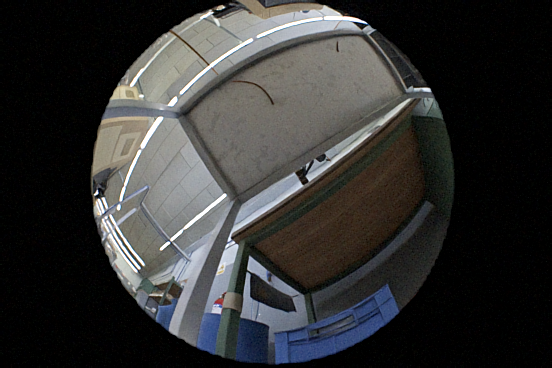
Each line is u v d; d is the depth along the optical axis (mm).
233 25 2176
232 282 390
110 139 644
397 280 431
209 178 3434
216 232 350
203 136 529
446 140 199
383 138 508
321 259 683
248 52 2557
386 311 112
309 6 510
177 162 3300
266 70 459
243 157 556
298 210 552
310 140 540
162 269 3759
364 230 640
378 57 395
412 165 544
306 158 525
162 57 2260
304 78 469
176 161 3292
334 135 514
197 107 494
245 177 578
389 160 538
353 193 580
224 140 536
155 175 3384
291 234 629
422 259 366
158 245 4168
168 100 2807
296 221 610
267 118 517
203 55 2488
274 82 476
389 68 408
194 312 132
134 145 1202
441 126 205
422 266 327
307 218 607
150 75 2425
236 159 558
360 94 478
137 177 3385
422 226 530
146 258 4553
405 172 555
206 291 190
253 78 469
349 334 123
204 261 241
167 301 1048
